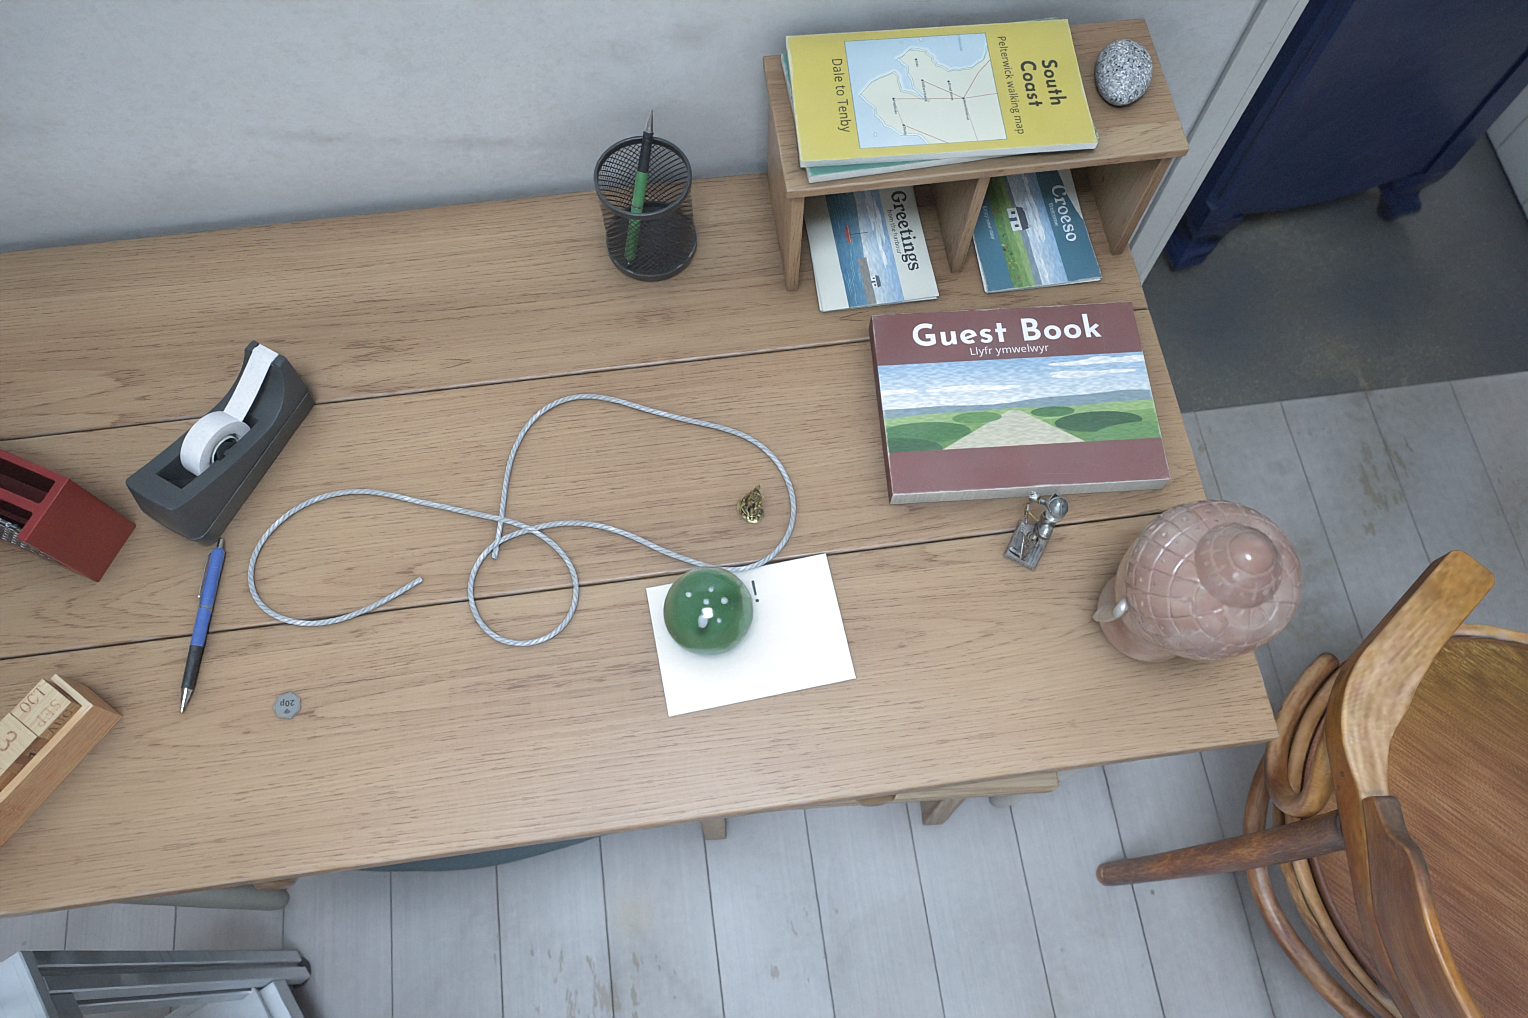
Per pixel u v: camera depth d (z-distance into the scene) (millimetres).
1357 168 1717
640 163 942
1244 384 1804
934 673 869
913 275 1000
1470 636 1198
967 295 997
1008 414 929
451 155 993
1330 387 1803
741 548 906
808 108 867
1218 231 1776
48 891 803
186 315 982
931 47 891
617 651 873
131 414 946
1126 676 869
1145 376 943
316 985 1460
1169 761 1578
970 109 868
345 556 900
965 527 914
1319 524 1714
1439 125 1665
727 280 1001
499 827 823
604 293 995
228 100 899
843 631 879
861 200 1030
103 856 813
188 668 855
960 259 987
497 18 860
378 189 1022
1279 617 723
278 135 943
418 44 873
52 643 871
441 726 850
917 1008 1456
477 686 862
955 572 900
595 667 868
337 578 893
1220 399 1793
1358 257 1897
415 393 959
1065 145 856
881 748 847
